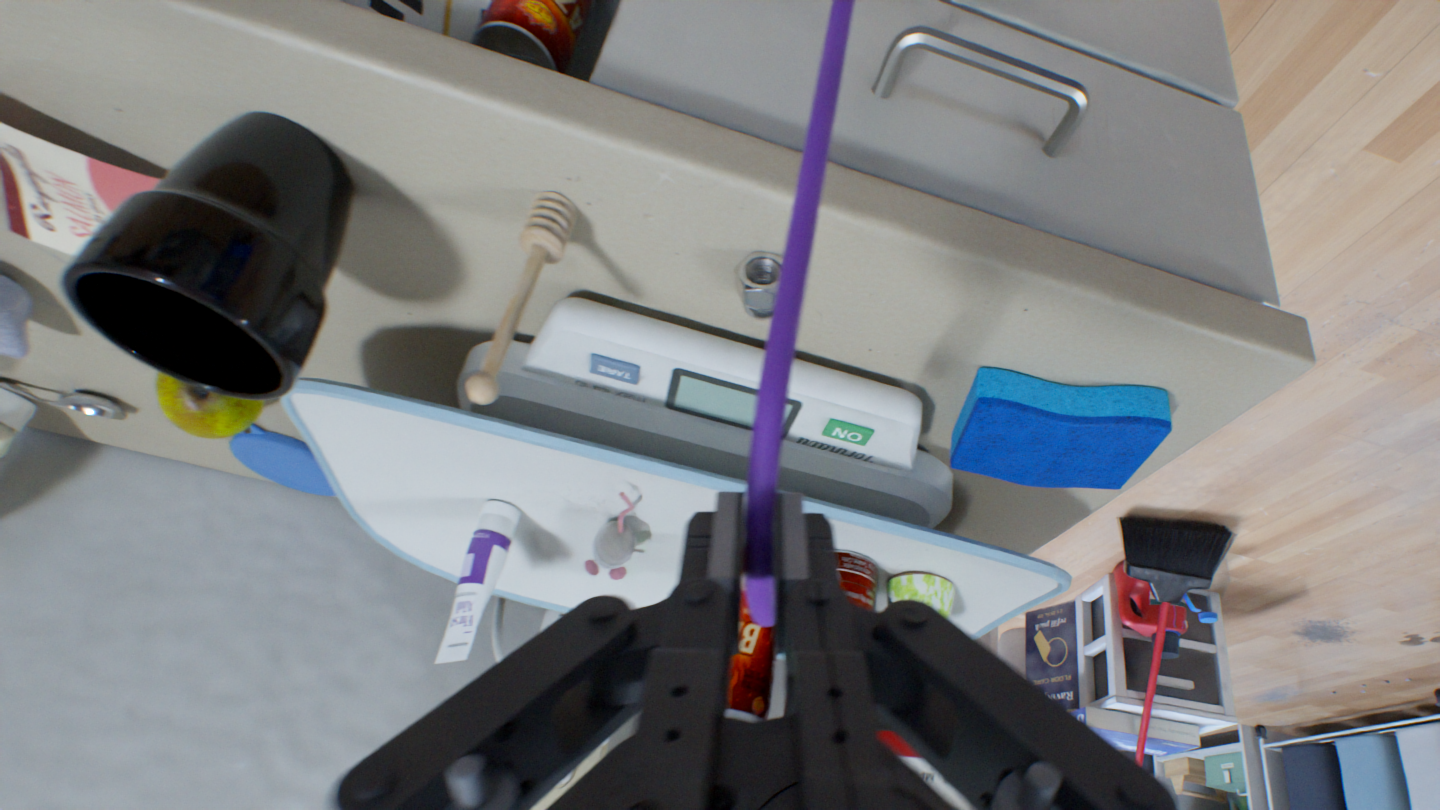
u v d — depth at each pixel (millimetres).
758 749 120
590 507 509
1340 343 1387
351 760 616
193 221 277
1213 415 408
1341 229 1180
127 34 298
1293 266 1254
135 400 573
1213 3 511
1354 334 1364
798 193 209
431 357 466
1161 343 367
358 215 367
